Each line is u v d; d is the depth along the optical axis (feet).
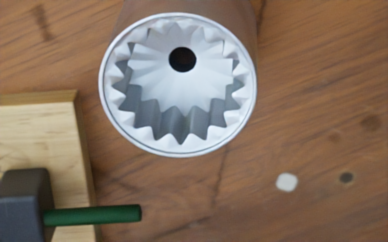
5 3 1.088
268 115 1.130
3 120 1.105
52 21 1.095
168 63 1.011
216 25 0.914
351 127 1.132
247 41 0.948
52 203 1.131
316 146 1.144
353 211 1.178
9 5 1.089
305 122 1.132
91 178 1.164
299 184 1.166
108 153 1.161
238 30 0.941
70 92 1.118
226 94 0.994
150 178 1.172
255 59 0.960
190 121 0.997
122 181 1.176
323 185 1.165
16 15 1.094
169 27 0.922
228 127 0.963
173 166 1.164
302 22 1.081
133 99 0.988
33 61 1.116
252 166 1.159
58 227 1.161
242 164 1.159
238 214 1.187
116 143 1.155
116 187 1.180
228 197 1.178
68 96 1.107
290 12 1.077
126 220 1.081
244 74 0.938
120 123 0.967
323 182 1.164
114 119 0.962
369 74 1.103
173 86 1.021
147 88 1.023
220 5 0.963
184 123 1.019
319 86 1.112
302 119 1.130
